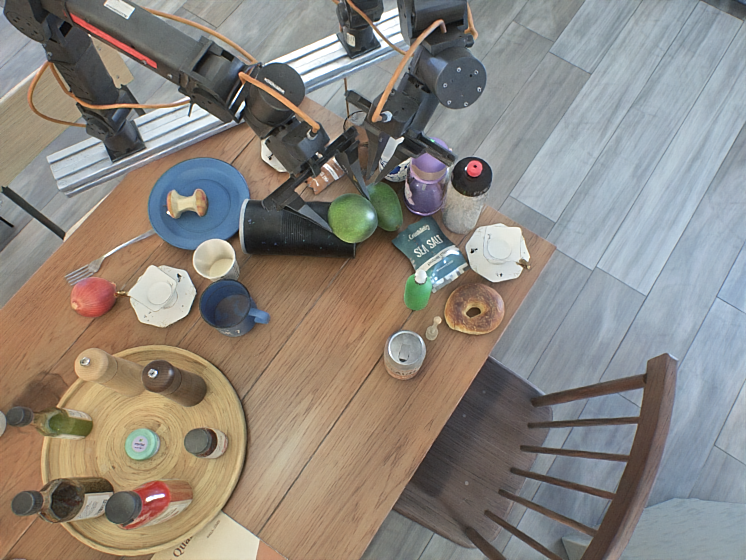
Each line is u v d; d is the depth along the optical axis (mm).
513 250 1045
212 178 1133
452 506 1209
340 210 796
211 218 1106
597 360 1762
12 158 1205
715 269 1856
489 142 2013
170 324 1032
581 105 2061
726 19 2183
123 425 960
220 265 1072
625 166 1980
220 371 996
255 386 1007
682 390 1732
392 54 1224
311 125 660
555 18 2188
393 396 1000
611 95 2074
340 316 1047
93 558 919
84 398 975
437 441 1252
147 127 1132
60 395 1003
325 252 1021
